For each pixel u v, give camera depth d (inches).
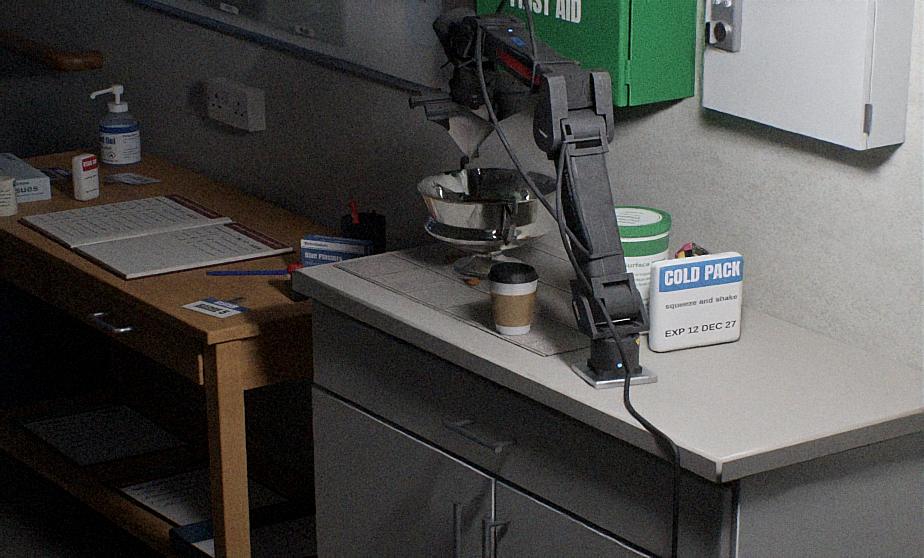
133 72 194.20
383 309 138.74
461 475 137.44
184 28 185.63
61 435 189.63
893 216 127.80
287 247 166.92
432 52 158.23
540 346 132.18
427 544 142.26
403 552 144.74
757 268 137.71
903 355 129.68
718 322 131.79
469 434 132.71
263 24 174.91
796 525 121.60
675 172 141.64
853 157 129.21
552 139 125.32
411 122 163.11
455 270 144.44
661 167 142.58
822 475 121.41
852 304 131.99
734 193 137.79
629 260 131.92
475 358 131.83
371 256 148.46
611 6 134.44
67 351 201.12
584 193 125.75
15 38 202.88
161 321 157.00
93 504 177.51
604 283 126.58
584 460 127.26
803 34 125.54
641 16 134.69
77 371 202.41
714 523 119.51
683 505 121.21
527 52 126.90
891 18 122.43
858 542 124.49
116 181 183.91
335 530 150.88
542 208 141.82
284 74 175.14
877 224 128.93
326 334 146.05
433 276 144.23
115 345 200.63
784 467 119.77
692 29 136.95
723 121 137.10
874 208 128.83
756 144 135.28
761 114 129.64
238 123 179.45
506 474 133.64
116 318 162.35
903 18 122.87
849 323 132.54
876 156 127.78
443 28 135.57
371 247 159.94
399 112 164.02
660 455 120.34
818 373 128.22
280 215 175.88
